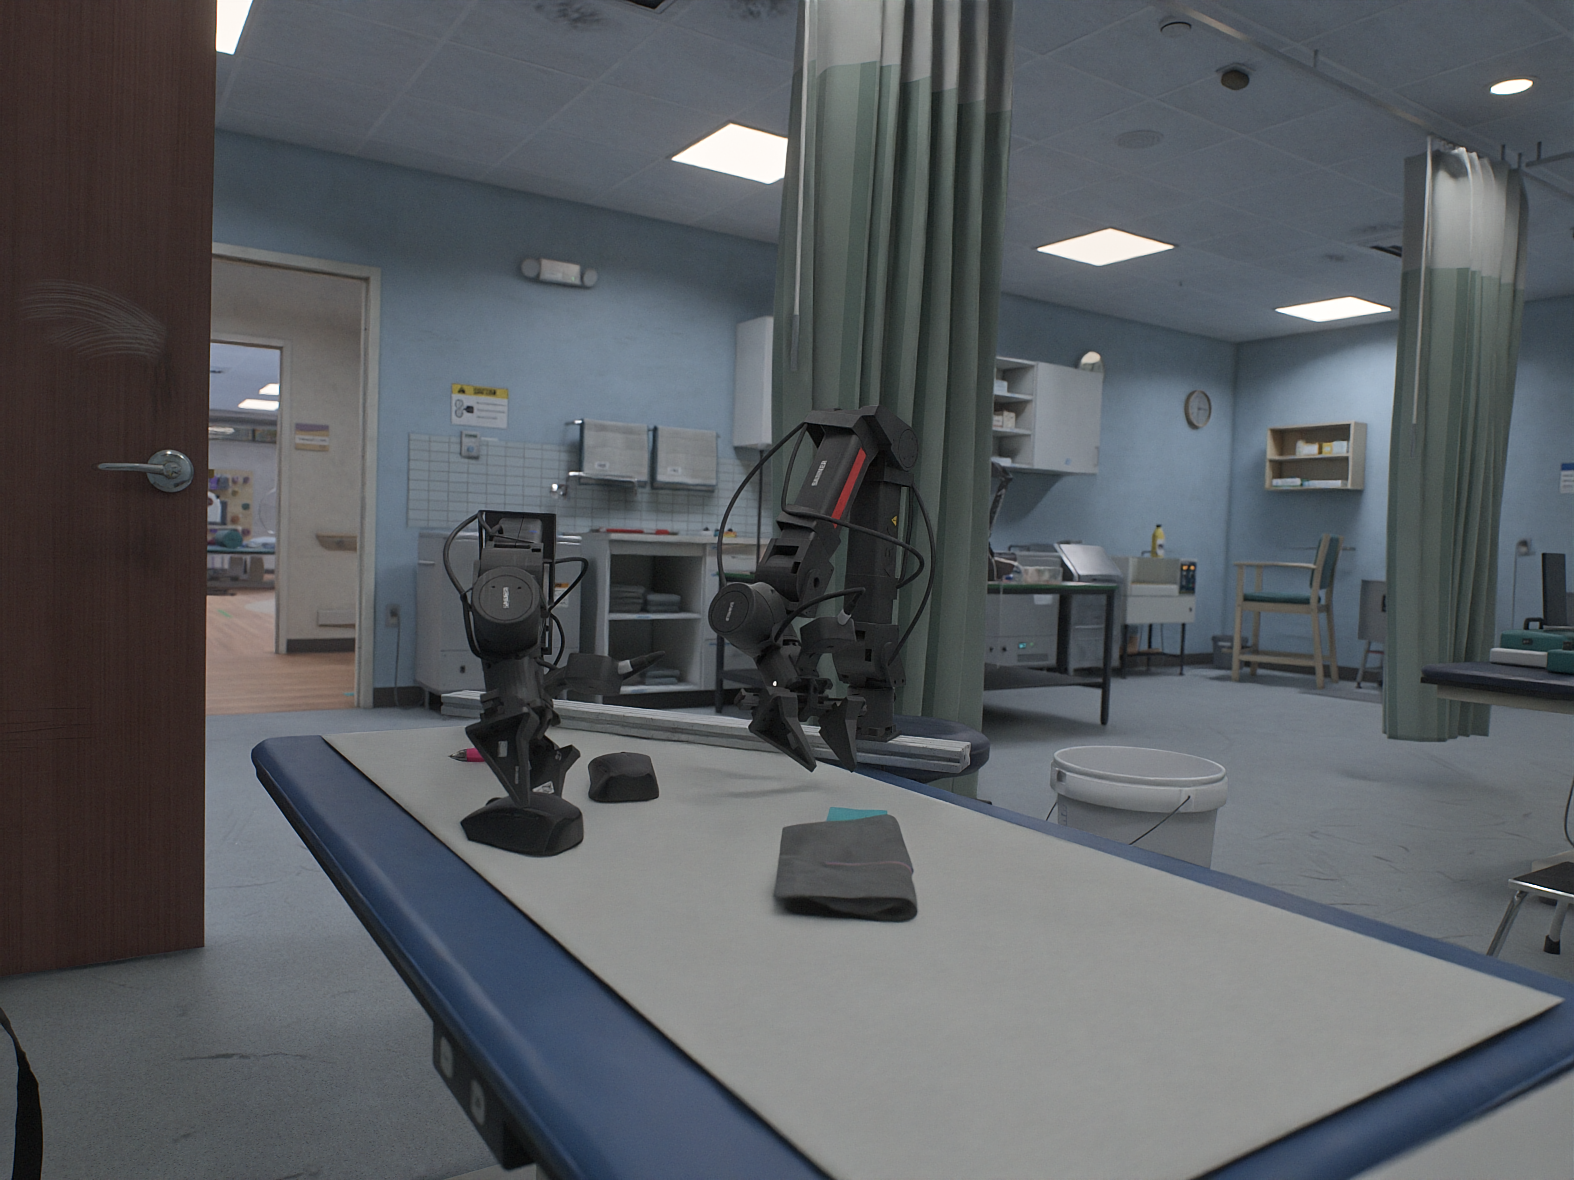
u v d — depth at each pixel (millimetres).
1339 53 3823
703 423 6387
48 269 2048
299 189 5135
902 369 2738
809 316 2673
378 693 5465
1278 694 7253
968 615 2976
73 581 2100
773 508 2749
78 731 2118
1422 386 4285
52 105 2035
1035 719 5828
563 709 1572
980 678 3000
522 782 963
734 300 6453
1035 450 7410
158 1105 1658
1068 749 2575
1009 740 5157
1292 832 3585
